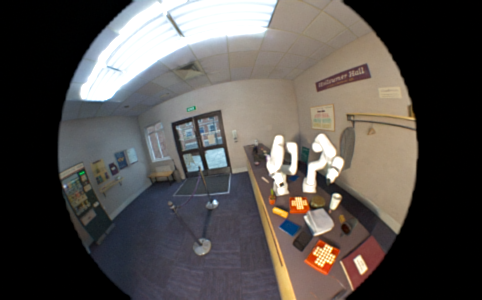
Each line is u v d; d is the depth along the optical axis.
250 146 2.840
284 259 0.297
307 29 0.541
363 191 0.816
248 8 0.374
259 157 1.677
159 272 0.441
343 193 1.256
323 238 0.312
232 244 1.066
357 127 0.955
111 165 1.452
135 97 1.524
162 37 0.498
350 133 1.005
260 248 0.943
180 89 2.288
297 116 2.959
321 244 0.273
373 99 0.466
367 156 0.789
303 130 2.850
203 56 1.243
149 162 3.219
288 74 2.266
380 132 0.476
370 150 0.719
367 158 0.790
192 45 0.893
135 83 1.074
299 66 1.724
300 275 0.178
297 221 0.511
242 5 0.332
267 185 1.013
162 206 1.912
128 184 2.006
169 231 1.231
